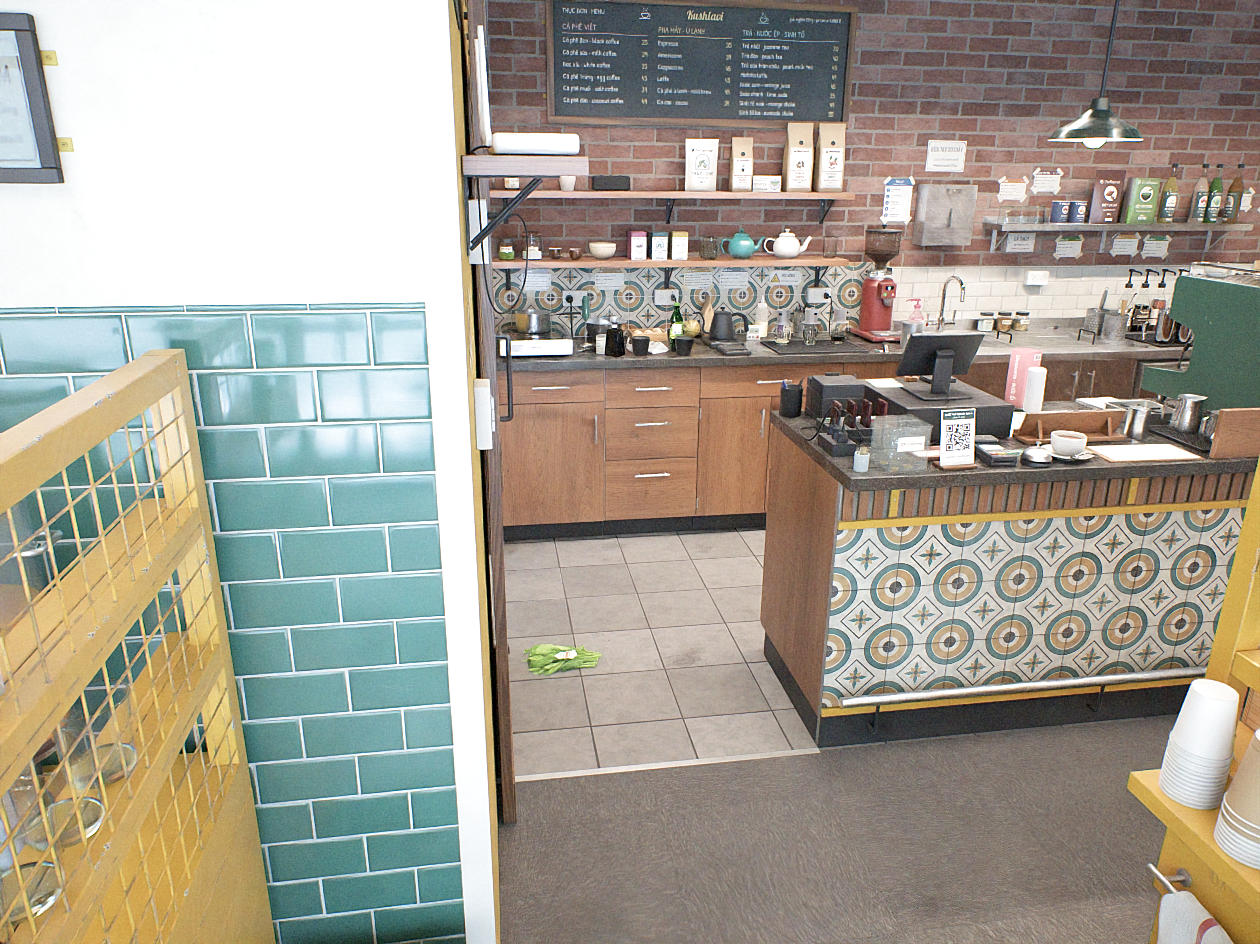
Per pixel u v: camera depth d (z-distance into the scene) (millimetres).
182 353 1117
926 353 2855
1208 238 4952
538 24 4077
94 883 821
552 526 4329
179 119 1073
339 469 1240
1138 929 2131
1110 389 4419
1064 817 2499
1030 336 4741
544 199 4324
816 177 4383
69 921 772
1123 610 2809
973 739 2839
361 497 1258
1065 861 2339
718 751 2770
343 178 1122
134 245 1108
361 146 1114
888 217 4624
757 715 2954
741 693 3076
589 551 4205
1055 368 4333
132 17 1032
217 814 1183
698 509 4348
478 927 1532
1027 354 3055
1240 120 4768
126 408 938
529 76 4140
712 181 4285
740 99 4314
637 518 4311
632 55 4174
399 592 1313
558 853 2349
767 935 2104
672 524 4429
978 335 2829
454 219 1159
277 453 1219
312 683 1337
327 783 1395
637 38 4154
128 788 913
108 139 1067
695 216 4466
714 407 4194
